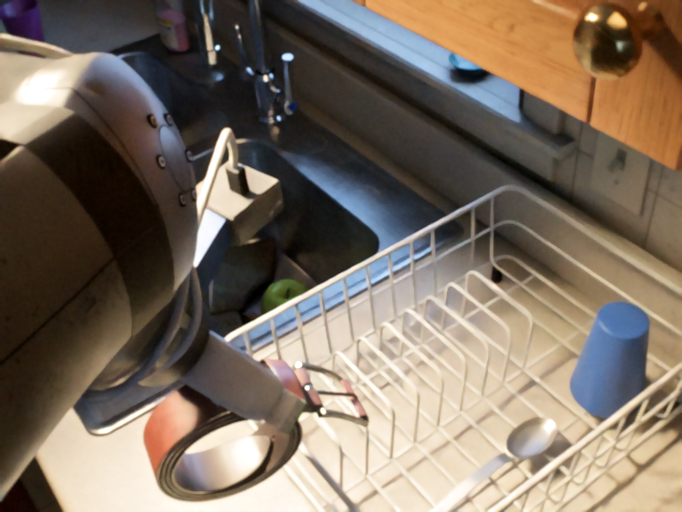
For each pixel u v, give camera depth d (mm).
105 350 271
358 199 1125
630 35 327
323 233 1195
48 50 337
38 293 237
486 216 1056
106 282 263
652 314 828
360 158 1196
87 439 852
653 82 366
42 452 843
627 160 839
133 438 849
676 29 343
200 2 972
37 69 309
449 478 761
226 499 787
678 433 806
